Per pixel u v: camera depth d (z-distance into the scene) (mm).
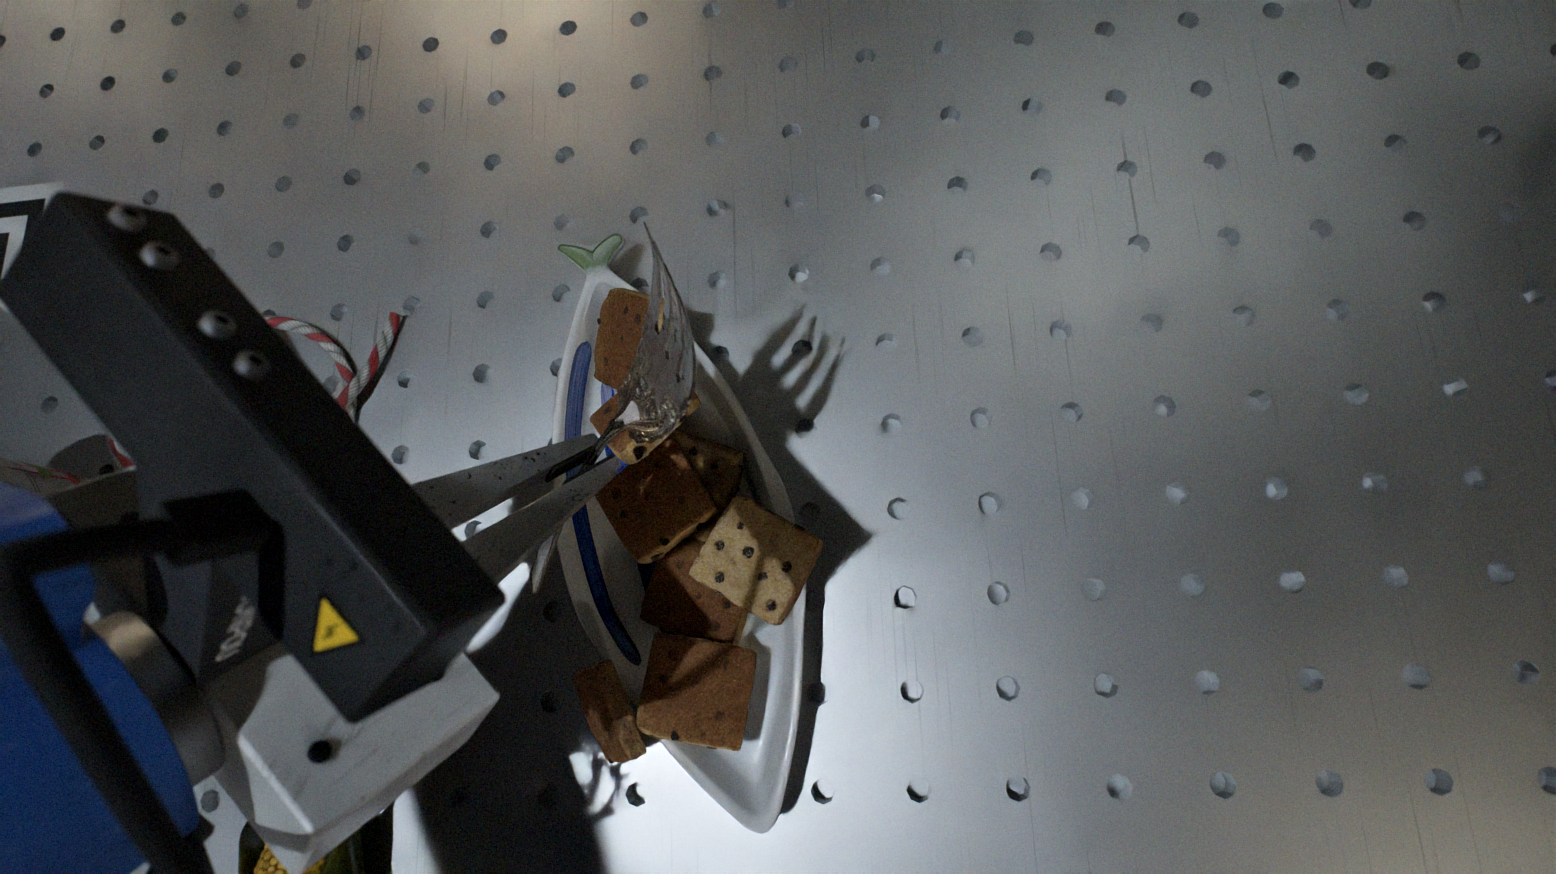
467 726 257
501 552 311
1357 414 435
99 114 590
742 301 494
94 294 163
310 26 585
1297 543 424
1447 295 444
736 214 509
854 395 472
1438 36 479
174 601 195
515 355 505
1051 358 463
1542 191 450
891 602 442
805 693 437
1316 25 490
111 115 589
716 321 493
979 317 474
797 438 470
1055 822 408
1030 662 427
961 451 457
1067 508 442
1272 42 491
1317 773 398
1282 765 401
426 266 527
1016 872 405
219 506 149
